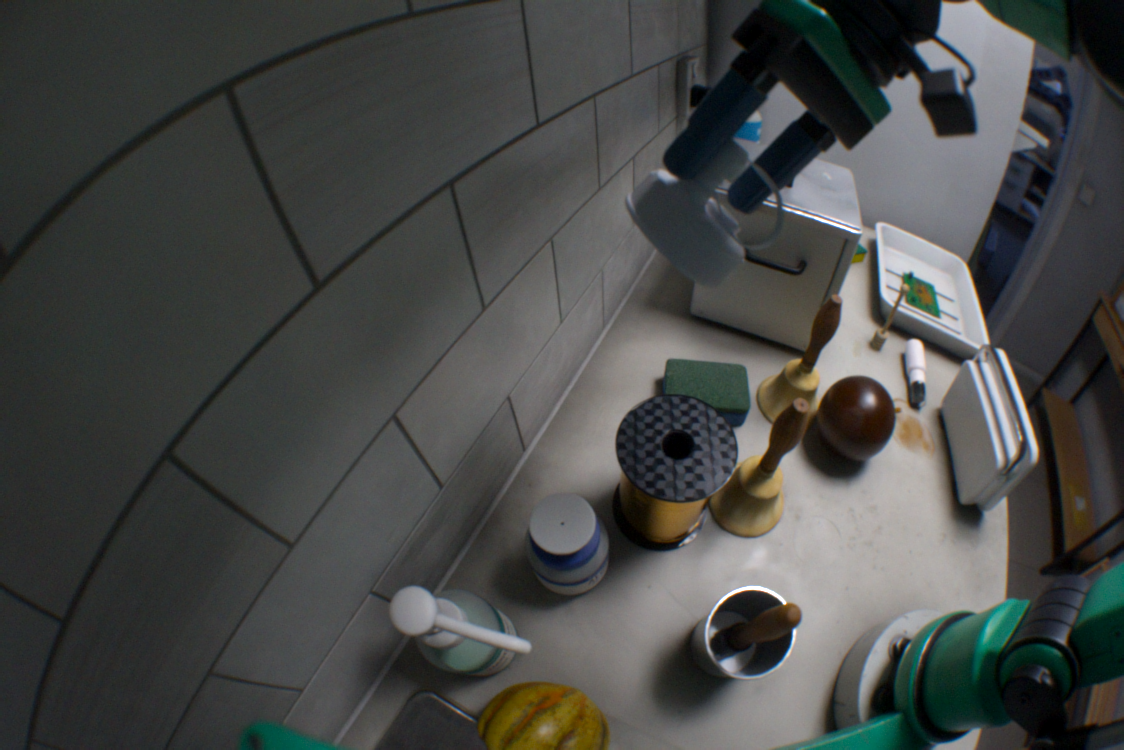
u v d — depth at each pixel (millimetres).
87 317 82
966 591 275
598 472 437
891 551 330
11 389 56
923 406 429
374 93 157
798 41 109
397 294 223
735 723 264
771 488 344
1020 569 848
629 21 335
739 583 345
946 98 75
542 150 295
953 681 142
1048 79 763
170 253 106
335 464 217
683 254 194
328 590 234
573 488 428
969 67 68
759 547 364
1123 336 516
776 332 499
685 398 342
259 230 138
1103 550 536
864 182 638
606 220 449
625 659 317
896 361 480
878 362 483
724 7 534
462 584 374
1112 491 584
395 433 257
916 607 286
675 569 364
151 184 90
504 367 357
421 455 291
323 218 164
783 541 363
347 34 130
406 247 216
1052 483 990
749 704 273
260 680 185
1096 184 543
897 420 424
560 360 461
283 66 114
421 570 335
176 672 127
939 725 142
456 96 201
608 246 479
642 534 372
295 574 205
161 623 122
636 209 202
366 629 282
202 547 145
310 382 187
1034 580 789
